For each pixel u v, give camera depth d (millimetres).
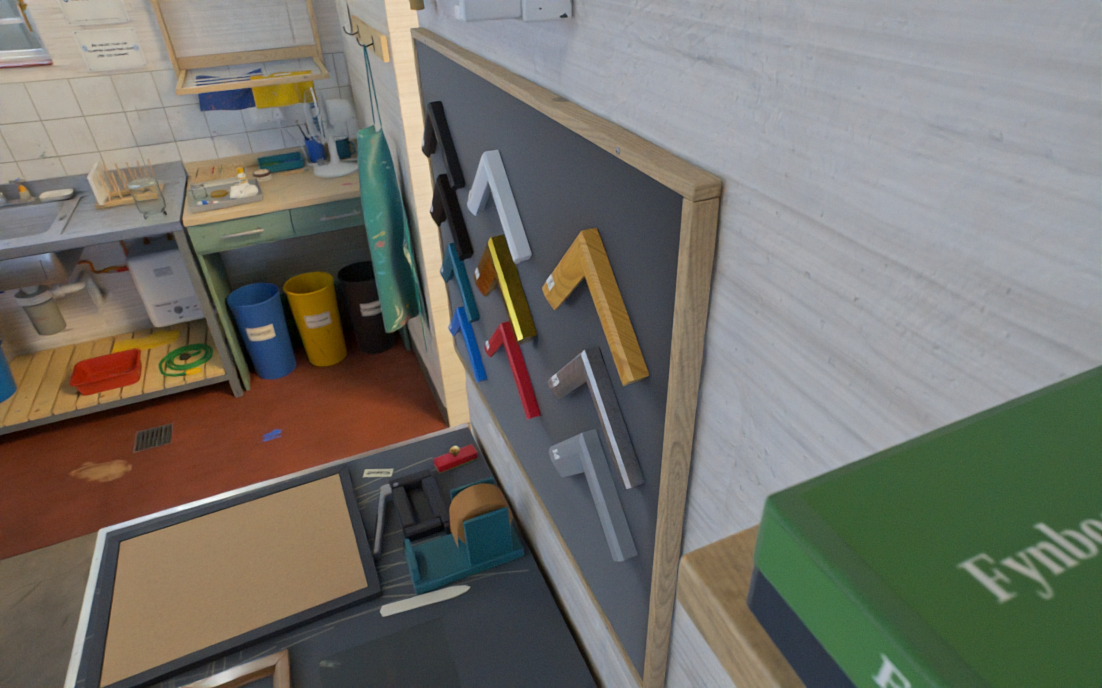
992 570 134
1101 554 137
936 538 142
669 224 452
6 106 2677
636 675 759
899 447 166
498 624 1072
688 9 407
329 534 1222
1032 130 240
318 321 3116
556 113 575
